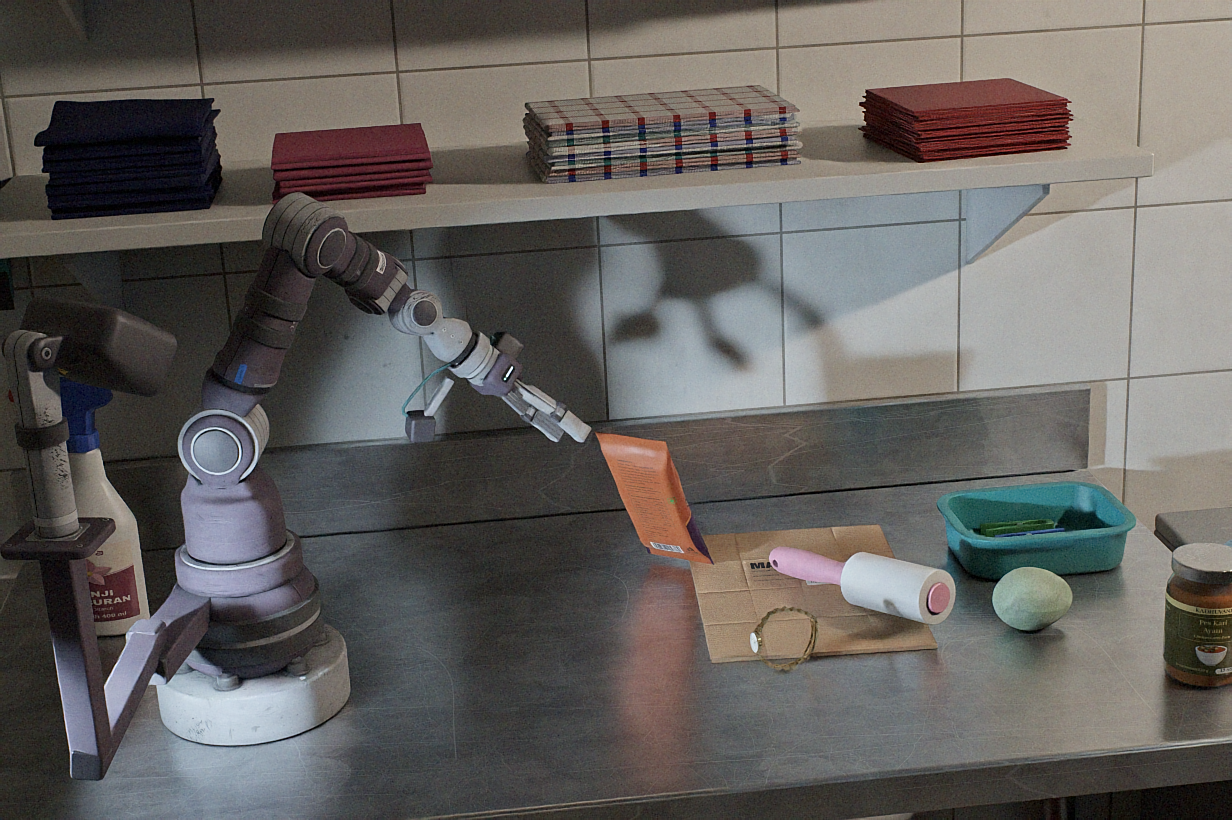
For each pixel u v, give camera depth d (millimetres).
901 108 1771
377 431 2042
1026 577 1719
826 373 2080
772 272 2036
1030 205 1820
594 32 1933
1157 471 2165
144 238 1655
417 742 1594
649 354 2050
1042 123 1760
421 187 1720
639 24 1936
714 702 1637
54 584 1265
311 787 1530
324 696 1629
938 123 1740
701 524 2031
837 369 2080
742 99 1802
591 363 2045
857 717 1599
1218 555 1612
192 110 1723
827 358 2075
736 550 1946
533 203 1685
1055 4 1979
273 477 2026
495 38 1923
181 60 1894
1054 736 1551
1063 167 1732
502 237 1990
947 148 1744
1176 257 2085
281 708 1600
